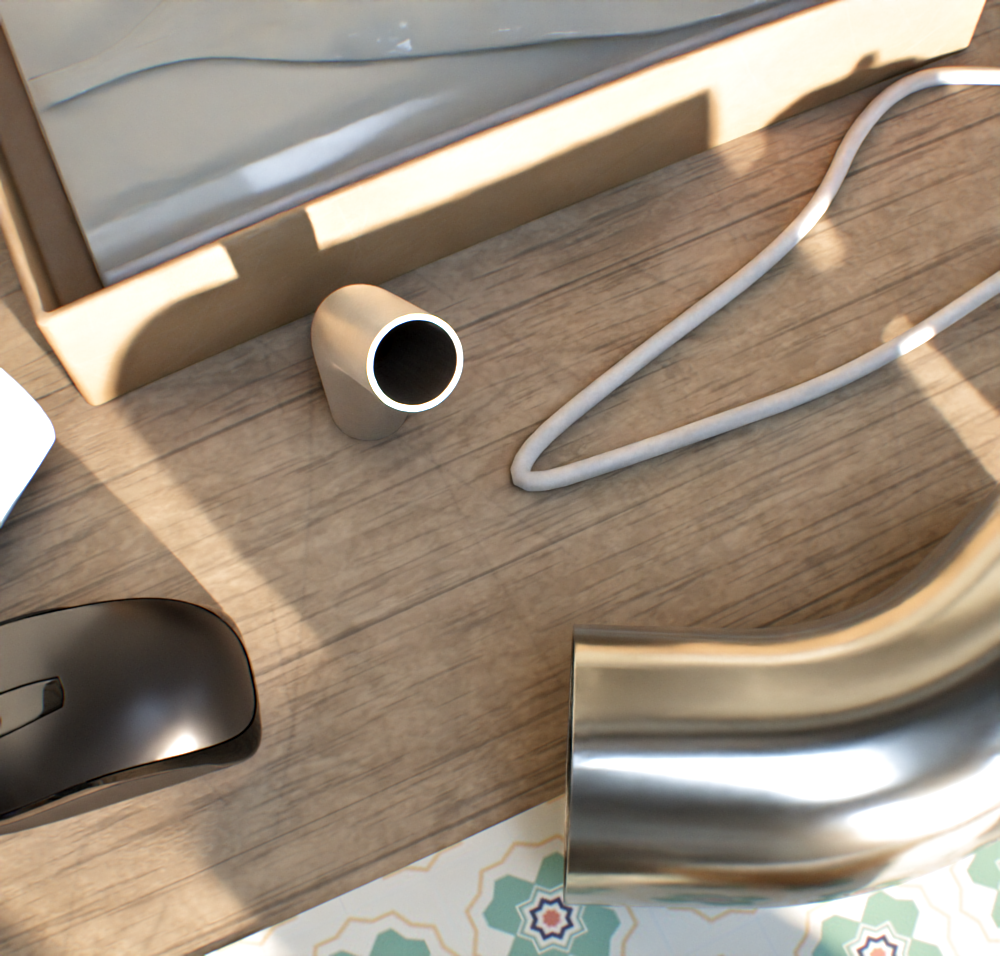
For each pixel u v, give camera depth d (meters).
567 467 0.464
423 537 0.463
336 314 0.400
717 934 0.414
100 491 0.472
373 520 0.466
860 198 0.506
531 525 0.464
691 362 0.484
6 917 0.421
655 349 0.479
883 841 0.360
